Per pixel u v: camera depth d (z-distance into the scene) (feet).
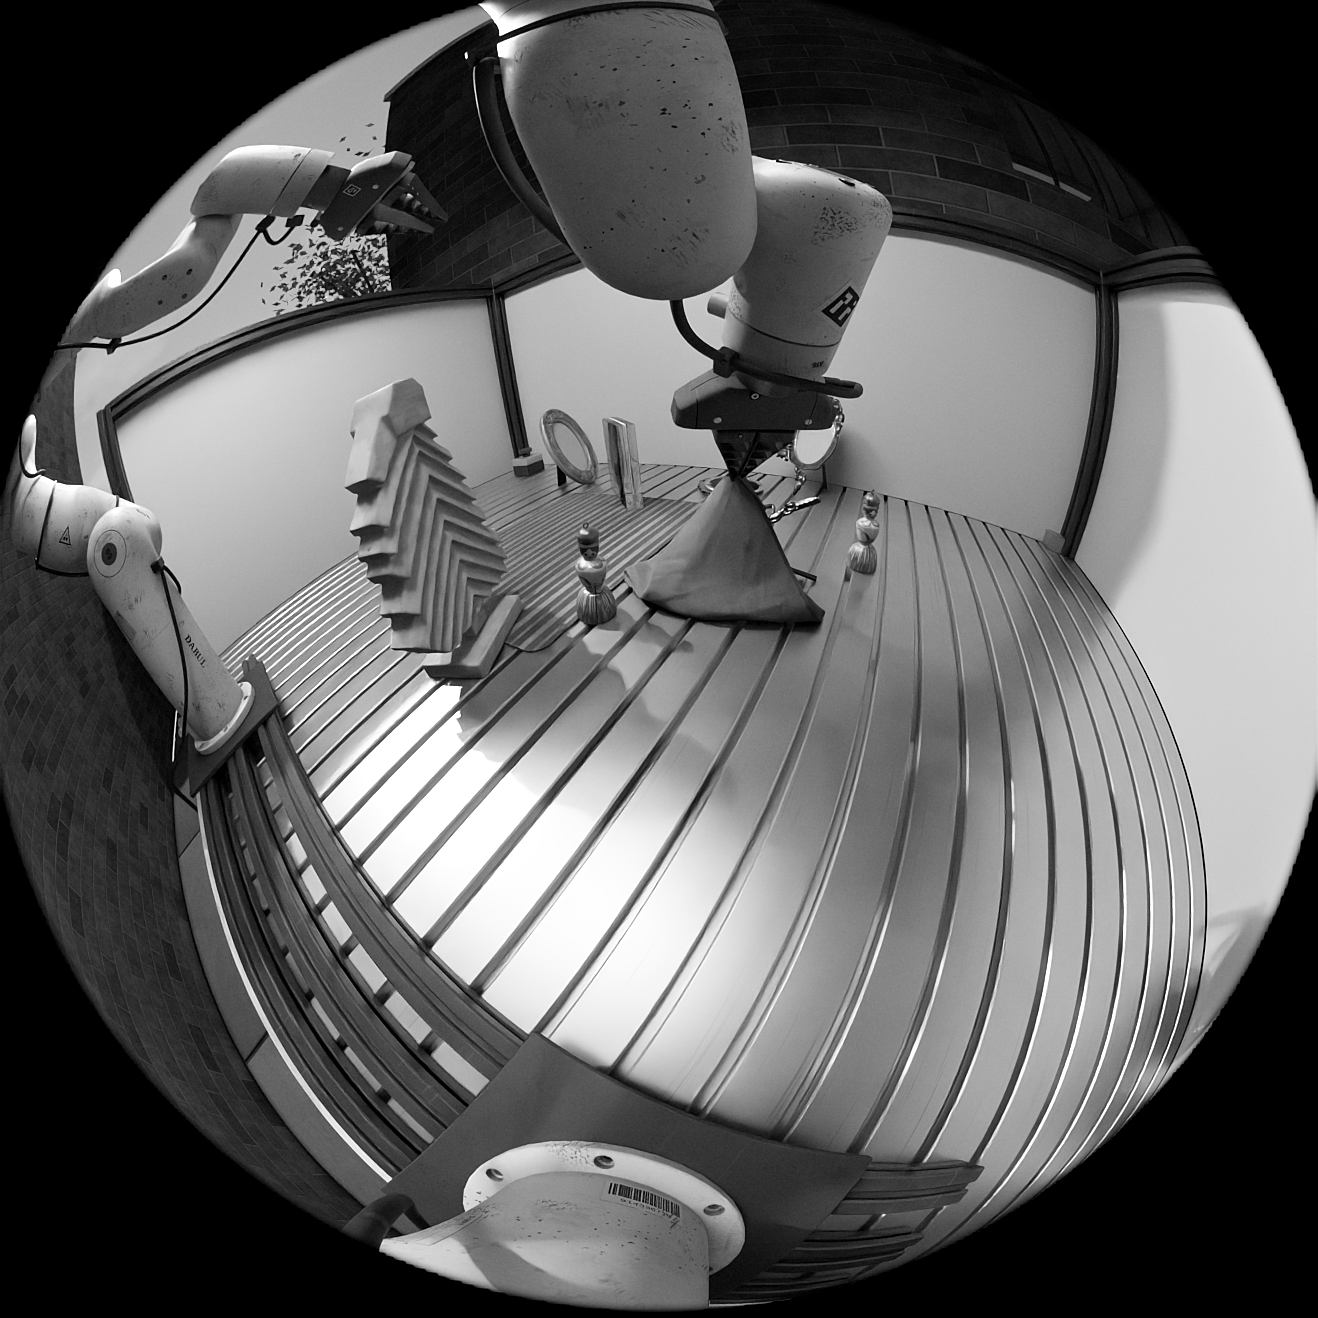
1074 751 0.709
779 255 0.379
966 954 0.433
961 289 1.156
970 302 1.182
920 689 1.017
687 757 0.925
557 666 1.224
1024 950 0.380
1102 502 1.217
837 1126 0.234
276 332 1.134
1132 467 0.848
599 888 0.683
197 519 1.228
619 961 0.560
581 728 1.022
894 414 1.977
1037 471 1.578
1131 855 0.383
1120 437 0.898
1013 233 0.601
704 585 1.294
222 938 1.687
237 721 0.893
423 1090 0.251
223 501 1.381
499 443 3.487
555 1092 0.289
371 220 0.445
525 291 2.478
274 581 1.940
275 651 1.511
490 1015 0.432
